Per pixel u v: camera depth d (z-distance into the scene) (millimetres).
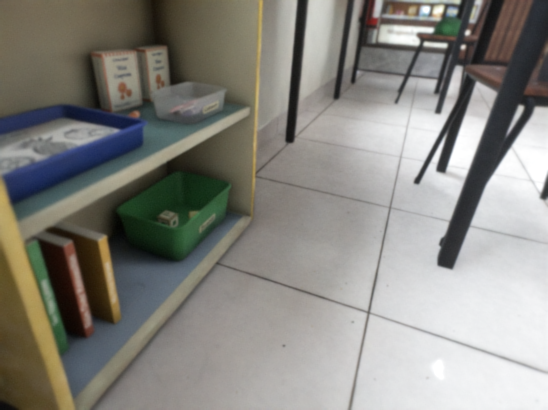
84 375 543
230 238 869
